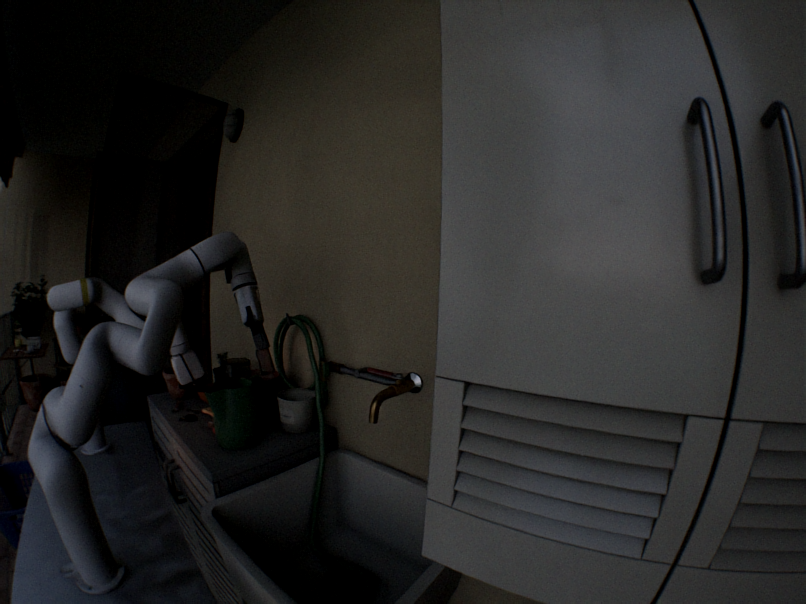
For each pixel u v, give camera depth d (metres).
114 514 0.574
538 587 0.257
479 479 0.313
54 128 1.739
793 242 0.134
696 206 0.185
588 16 0.213
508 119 0.275
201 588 0.451
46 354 2.324
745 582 0.128
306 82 1.064
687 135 0.182
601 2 0.202
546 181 0.259
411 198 0.803
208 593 0.444
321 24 1.024
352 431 0.951
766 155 0.140
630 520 0.217
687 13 0.154
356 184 0.913
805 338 0.129
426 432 0.795
